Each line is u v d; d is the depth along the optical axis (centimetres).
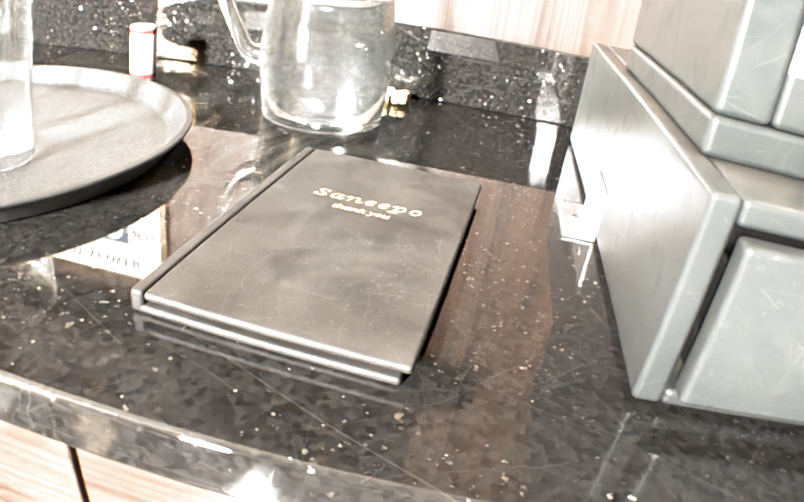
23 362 23.4
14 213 32.4
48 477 28.5
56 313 26.7
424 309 29.6
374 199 40.0
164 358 25.4
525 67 66.2
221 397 24.0
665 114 33.2
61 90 55.1
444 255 34.7
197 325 27.3
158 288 27.8
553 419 25.6
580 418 25.9
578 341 31.1
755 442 25.5
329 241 34.2
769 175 25.9
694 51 29.3
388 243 35.0
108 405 22.4
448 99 69.1
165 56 71.7
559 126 67.9
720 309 23.1
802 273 21.7
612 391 27.8
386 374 26.2
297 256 32.3
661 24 36.6
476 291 34.1
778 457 24.7
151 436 22.1
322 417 23.9
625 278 32.3
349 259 32.8
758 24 23.5
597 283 36.9
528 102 67.8
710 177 23.9
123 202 37.3
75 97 53.6
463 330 30.6
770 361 23.5
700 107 27.5
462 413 25.3
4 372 22.7
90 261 30.9
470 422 24.9
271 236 33.7
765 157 25.9
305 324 27.2
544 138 62.6
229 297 28.1
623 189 36.5
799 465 24.4
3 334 24.7
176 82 63.0
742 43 24.0
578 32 64.7
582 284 36.5
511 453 23.6
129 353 25.3
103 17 70.5
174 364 25.2
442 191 42.8
